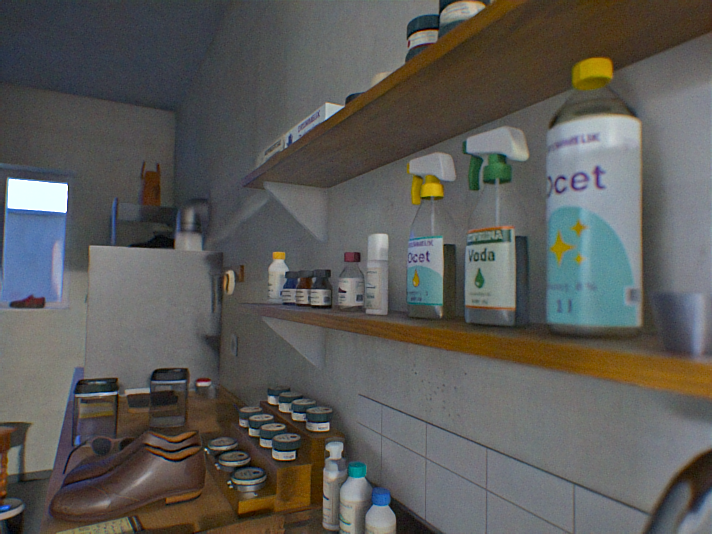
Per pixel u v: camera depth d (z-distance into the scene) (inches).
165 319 85.24
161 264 85.22
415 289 27.61
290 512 40.26
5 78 130.35
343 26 48.81
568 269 18.11
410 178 37.41
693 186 19.65
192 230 101.74
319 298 38.64
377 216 41.59
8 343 131.93
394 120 29.81
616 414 22.16
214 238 97.94
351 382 44.65
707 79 19.33
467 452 30.27
